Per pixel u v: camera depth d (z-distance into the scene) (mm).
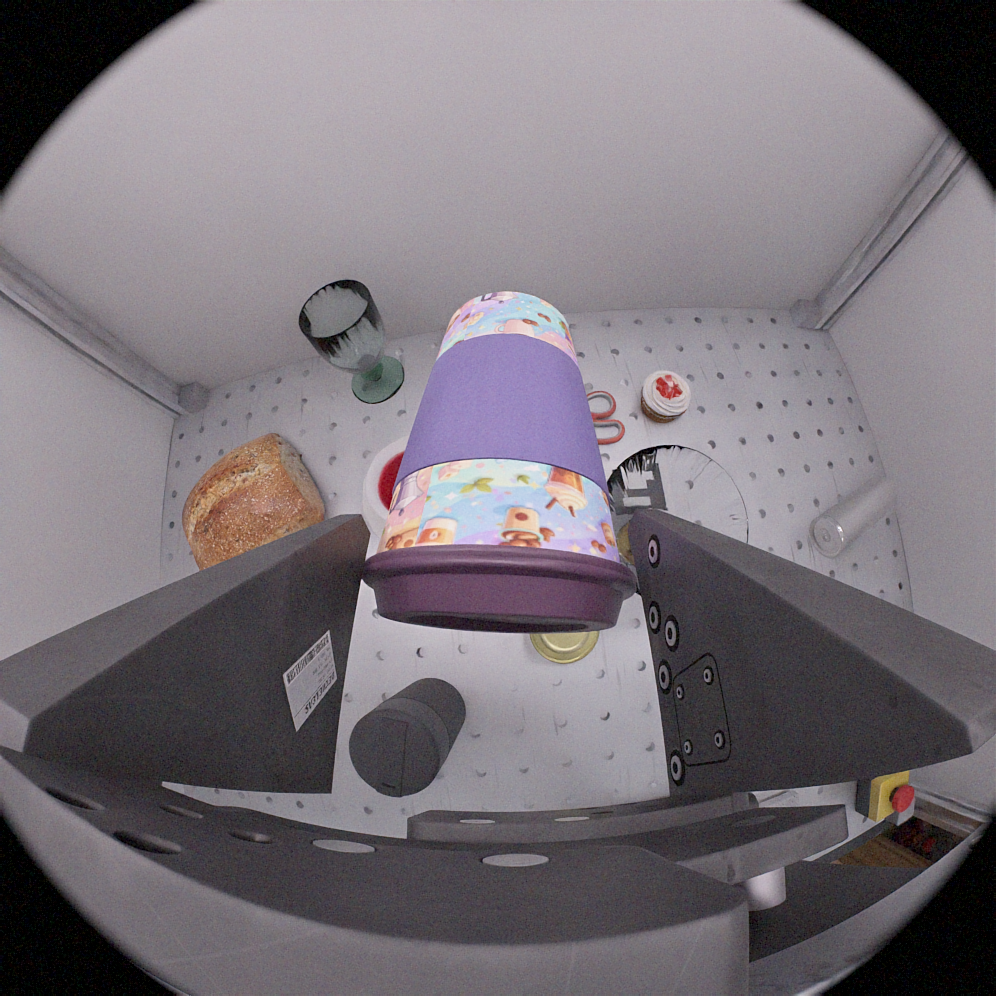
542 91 231
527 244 417
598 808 63
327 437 527
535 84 224
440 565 88
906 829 684
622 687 429
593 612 96
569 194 348
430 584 91
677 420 503
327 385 548
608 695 427
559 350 132
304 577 75
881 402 447
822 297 484
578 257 443
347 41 163
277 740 57
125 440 445
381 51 178
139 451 475
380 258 406
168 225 271
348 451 519
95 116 124
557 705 429
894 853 579
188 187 241
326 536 86
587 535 101
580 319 549
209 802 406
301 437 542
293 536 84
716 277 478
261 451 446
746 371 517
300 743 64
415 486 108
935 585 366
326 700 79
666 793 390
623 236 410
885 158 222
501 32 175
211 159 225
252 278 383
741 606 54
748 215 361
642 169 314
